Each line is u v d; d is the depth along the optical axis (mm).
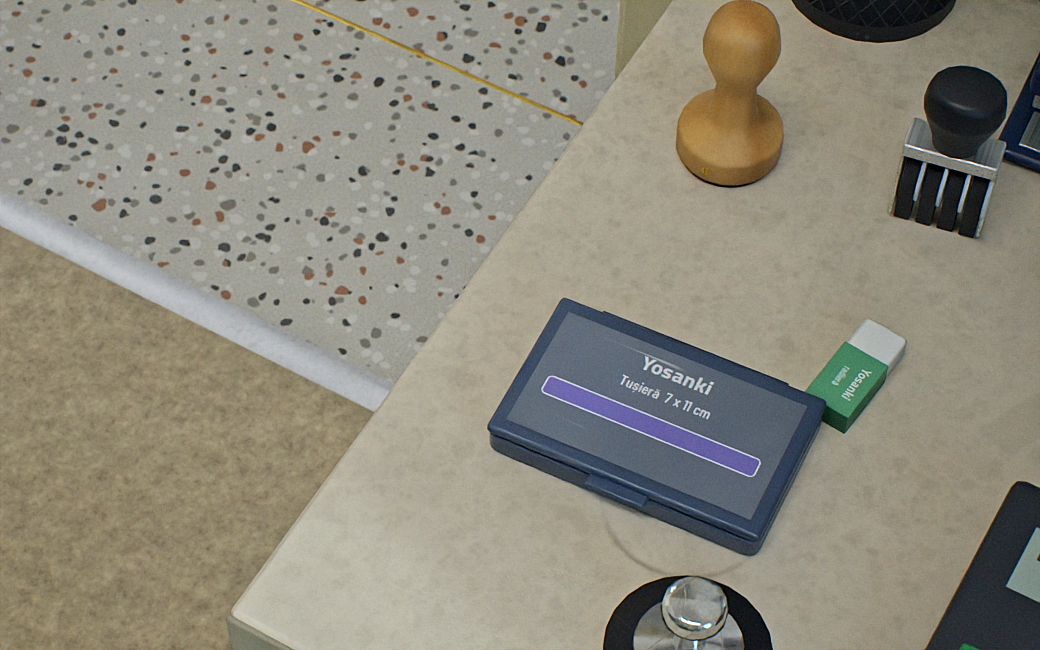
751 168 993
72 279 2189
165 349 2140
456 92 2292
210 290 2174
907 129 1018
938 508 913
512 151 2248
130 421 2098
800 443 912
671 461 910
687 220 996
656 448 914
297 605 903
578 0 2351
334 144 2263
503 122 2268
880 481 921
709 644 872
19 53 2348
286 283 2174
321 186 2235
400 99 2290
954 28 1049
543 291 980
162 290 2175
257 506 2043
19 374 2132
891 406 940
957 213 987
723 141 992
